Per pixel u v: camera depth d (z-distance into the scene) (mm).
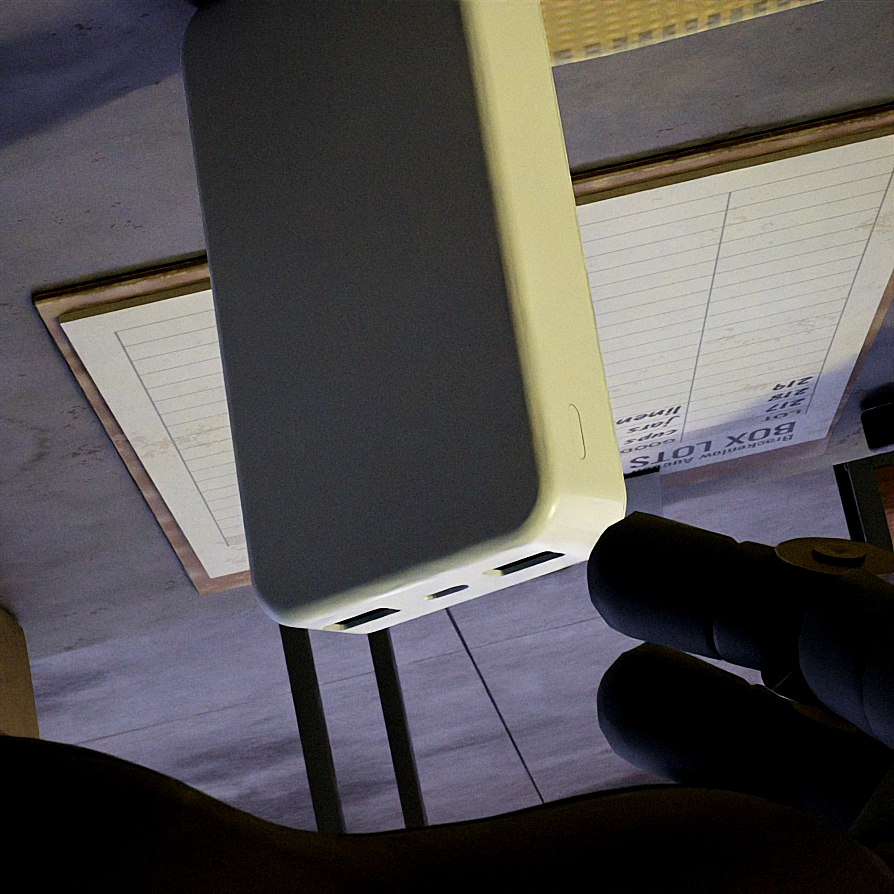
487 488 412
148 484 747
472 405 415
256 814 6789
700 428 820
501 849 171
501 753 6731
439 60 428
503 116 424
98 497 759
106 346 617
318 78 444
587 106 554
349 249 435
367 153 435
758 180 608
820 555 269
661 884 172
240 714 5371
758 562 271
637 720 288
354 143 437
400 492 422
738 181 606
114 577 855
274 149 448
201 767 5891
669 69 545
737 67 552
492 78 424
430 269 424
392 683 2849
